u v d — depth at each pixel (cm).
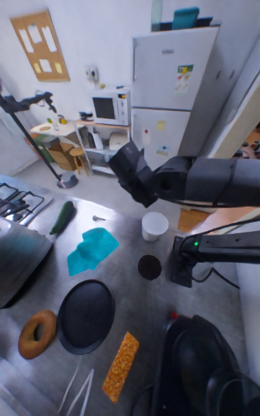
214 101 114.8
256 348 27.0
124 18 95.5
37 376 27.3
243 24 80.0
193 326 28.9
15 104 104.7
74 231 50.5
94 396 25.5
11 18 117.9
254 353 27.1
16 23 120.0
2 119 186.9
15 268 33.5
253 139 291.7
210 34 58.8
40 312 32.4
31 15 111.8
